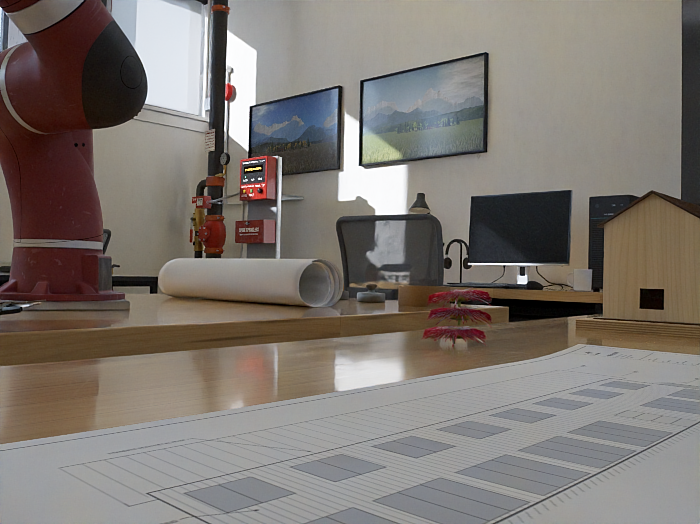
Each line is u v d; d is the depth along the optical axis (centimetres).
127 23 534.0
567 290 301.5
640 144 340.6
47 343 68.6
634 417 31.2
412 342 65.5
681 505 19.2
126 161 529.5
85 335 71.7
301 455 23.8
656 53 335.9
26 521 16.8
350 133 474.9
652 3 337.5
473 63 406.0
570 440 26.7
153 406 32.8
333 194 484.7
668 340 72.3
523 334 76.5
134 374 42.3
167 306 115.8
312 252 497.7
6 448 23.5
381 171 455.2
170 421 28.6
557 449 25.3
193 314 97.6
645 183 338.6
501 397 35.8
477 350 59.7
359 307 126.1
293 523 17.3
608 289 87.5
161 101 558.5
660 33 334.7
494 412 31.9
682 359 50.1
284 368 46.5
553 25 373.7
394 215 269.3
